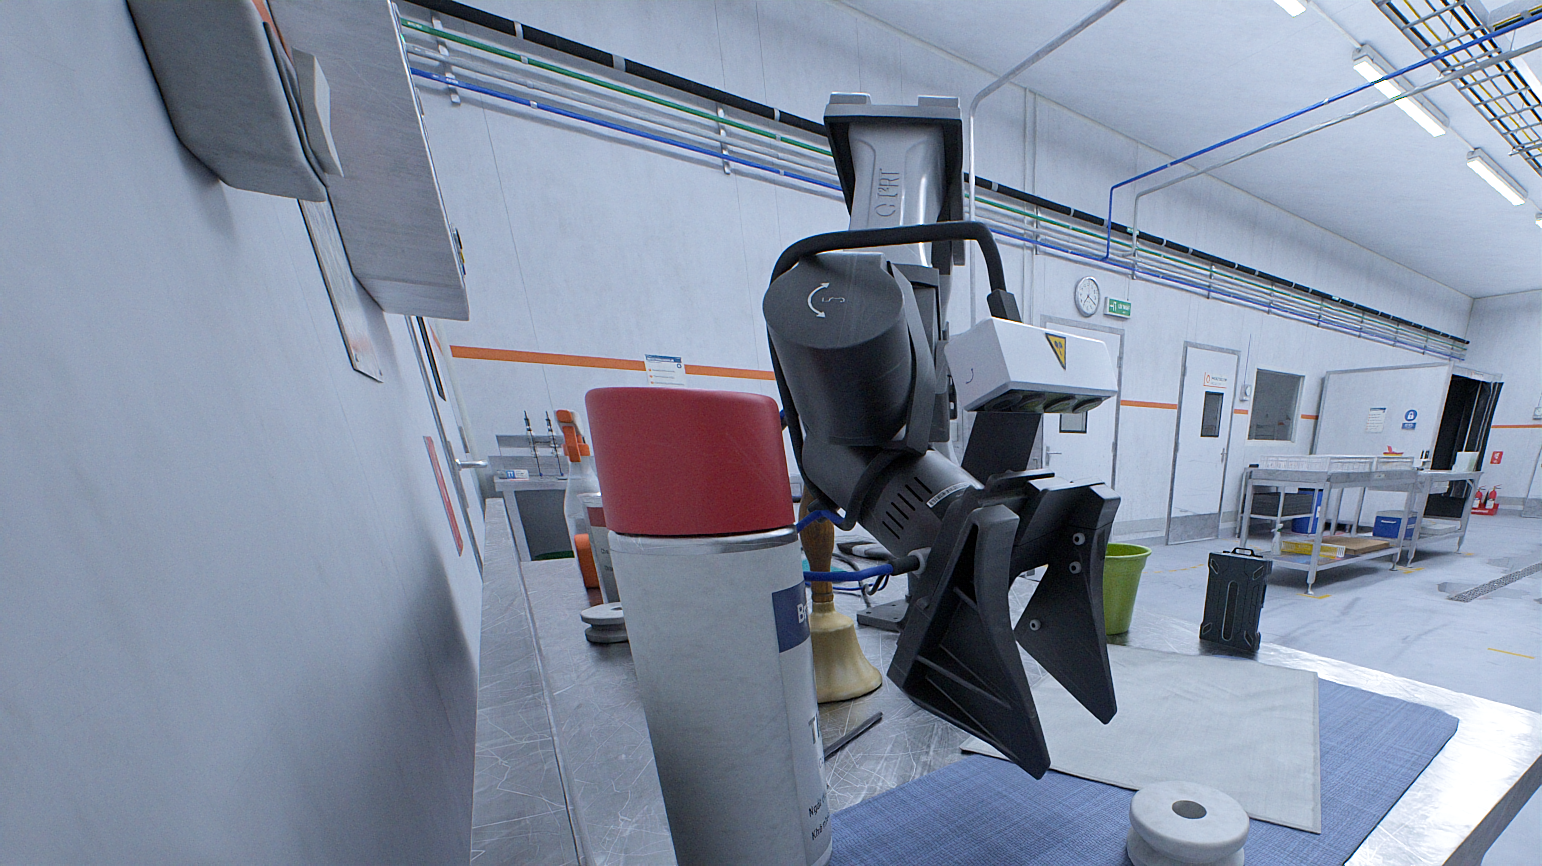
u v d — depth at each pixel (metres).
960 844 0.299
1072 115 4.858
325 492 0.407
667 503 0.198
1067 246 5.164
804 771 0.254
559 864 0.132
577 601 0.745
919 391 0.283
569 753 0.385
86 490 0.174
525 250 3.133
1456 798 0.348
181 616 0.204
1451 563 6.226
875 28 3.841
